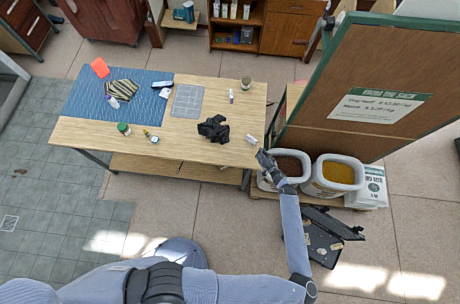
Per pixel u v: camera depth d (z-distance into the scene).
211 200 2.168
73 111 1.531
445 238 2.046
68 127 1.486
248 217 2.110
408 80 1.023
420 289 1.894
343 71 1.022
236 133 1.474
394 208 2.146
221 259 1.975
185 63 2.806
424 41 0.836
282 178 1.108
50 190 2.195
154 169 2.073
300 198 2.046
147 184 2.225
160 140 1.453
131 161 2.102
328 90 1.154
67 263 1.955
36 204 2.144
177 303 0.612
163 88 1.579
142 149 1.429
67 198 2.167
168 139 1.456
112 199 2.169
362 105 1.228
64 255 1.979
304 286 0.812
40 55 2.847
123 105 1.551
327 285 1.903
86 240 2.026
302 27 2.378
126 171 2.081
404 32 0.814
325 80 1.090
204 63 2.807
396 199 2.178
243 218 2.106
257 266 1.955
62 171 2.268
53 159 2.317
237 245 2.018
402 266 1.959
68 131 1.475
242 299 0.699
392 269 1.950
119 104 1.554
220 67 2.784
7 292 0.387
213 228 2.072
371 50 0.901
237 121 1.508
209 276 0.692
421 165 2.310
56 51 2.873
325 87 1.136
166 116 1.520
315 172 1.735
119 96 1.569
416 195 2.193
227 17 2.474
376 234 2.057
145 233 2.053
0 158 2.319
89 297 0.551
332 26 0.975
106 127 1.487
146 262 0.853
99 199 2.164
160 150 1.427
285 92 1.672
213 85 1.619
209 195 2.186
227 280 0.720
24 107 2.551
